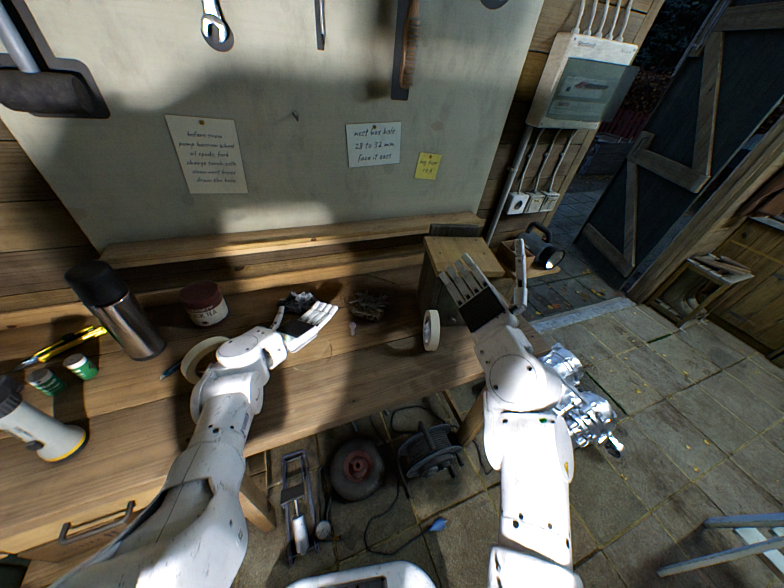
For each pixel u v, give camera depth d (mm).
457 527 1208
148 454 554
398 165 818
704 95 1990
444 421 1539
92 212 627
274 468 1302
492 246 1249
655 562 1188
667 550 1223
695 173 2004
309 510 1200
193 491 340
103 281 556
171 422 602
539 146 988
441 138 813
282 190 745
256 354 551
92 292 552
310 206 801
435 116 766
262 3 518
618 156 5455
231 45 538
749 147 3955
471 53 698
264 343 572
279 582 1036
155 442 571
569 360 1607
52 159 550
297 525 1077
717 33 1941
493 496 1308
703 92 1998
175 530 303
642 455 1520
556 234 3399
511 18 681
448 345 836
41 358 667
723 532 1293
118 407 613
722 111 1895
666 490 1402
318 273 975
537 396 354
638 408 1733
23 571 921
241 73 569
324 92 640
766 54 1693
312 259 948
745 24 1786
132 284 784
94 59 489
